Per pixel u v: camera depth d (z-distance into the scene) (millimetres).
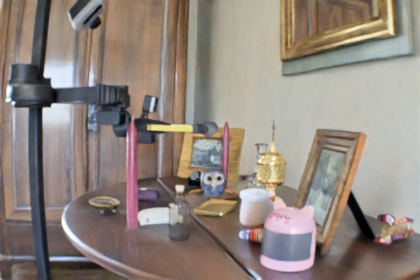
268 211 772
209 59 2250
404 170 764
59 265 2068
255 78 1594
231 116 1880
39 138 1012
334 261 545
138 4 1880
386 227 623
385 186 827
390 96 810
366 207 894
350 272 496
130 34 1883
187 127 944
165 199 982
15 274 1834
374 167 870
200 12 2462
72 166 1840
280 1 1235
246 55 1688
